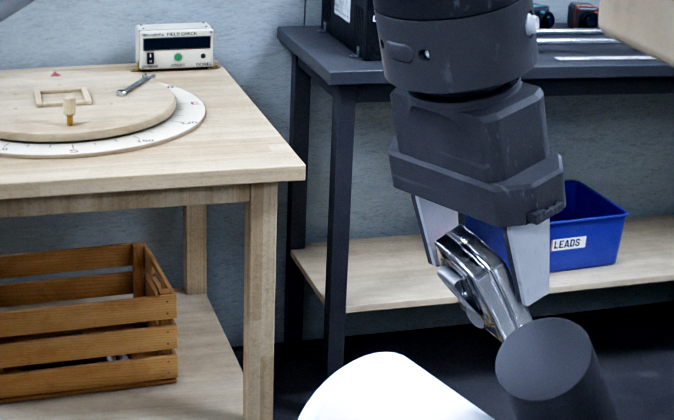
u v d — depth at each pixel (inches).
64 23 109.51
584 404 15.96
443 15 24.81
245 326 91.91
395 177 28.97
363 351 126.99
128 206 84.87
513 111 26.06
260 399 93.11
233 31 114.53
